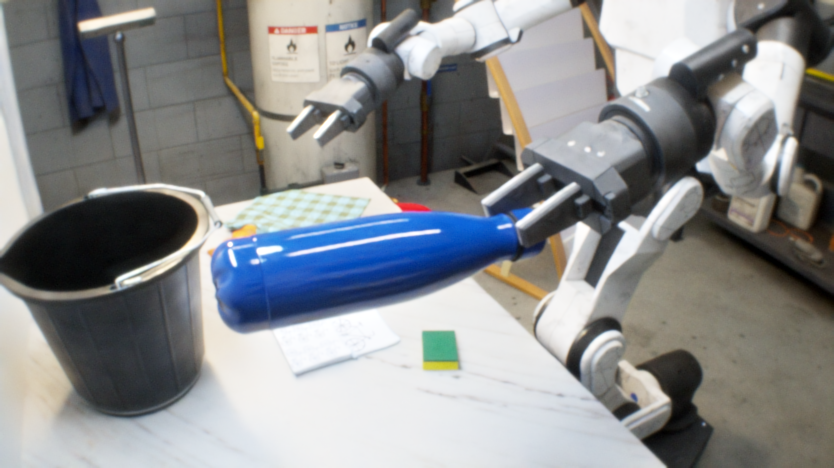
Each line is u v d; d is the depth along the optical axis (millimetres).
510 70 2290
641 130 490
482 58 1219
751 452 1634
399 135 3271
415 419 890
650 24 942
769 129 523
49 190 2545
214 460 808
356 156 2518
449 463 814
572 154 489
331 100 945
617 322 1195
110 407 843
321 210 1480
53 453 788
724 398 1855
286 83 2295
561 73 2509
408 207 2223
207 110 2746
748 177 652
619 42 1021
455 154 3489
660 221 1076
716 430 1732
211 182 2911
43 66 2302
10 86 1121
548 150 508
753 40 490
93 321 738
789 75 738
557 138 525
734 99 494
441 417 893
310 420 885
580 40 2566
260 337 1057
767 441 1665
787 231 2460
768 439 1672
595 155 481
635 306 2337
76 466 772
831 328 2145
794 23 748
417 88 3192
